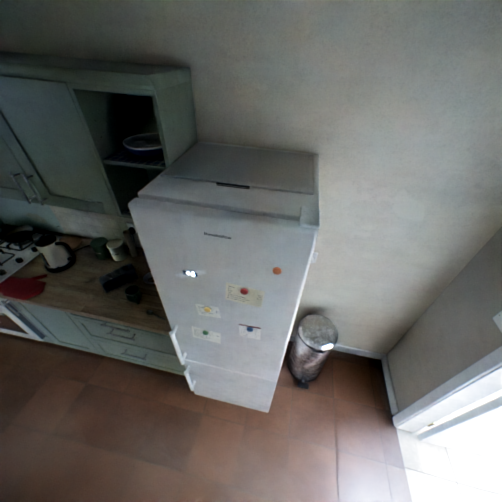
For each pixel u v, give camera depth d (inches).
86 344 74.55
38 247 60.69
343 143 43.84
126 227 69.55
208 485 60.93
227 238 29.86
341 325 79.12
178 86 38.03
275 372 52.06
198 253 32.68
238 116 44.55
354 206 51.35
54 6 39.70
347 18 33.54
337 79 38.02
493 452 65.08
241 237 29.29
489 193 44.25
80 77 33.05
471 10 31.00
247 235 28.89
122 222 68.56
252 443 67.41
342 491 61.17
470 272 53.29
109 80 32.52
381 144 42.65
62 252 64.44
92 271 65.97
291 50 36.90
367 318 74.16
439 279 59.03
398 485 62.53
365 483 62.45
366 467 64.73
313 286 69.87
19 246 66.11
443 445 68.12
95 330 66.61
